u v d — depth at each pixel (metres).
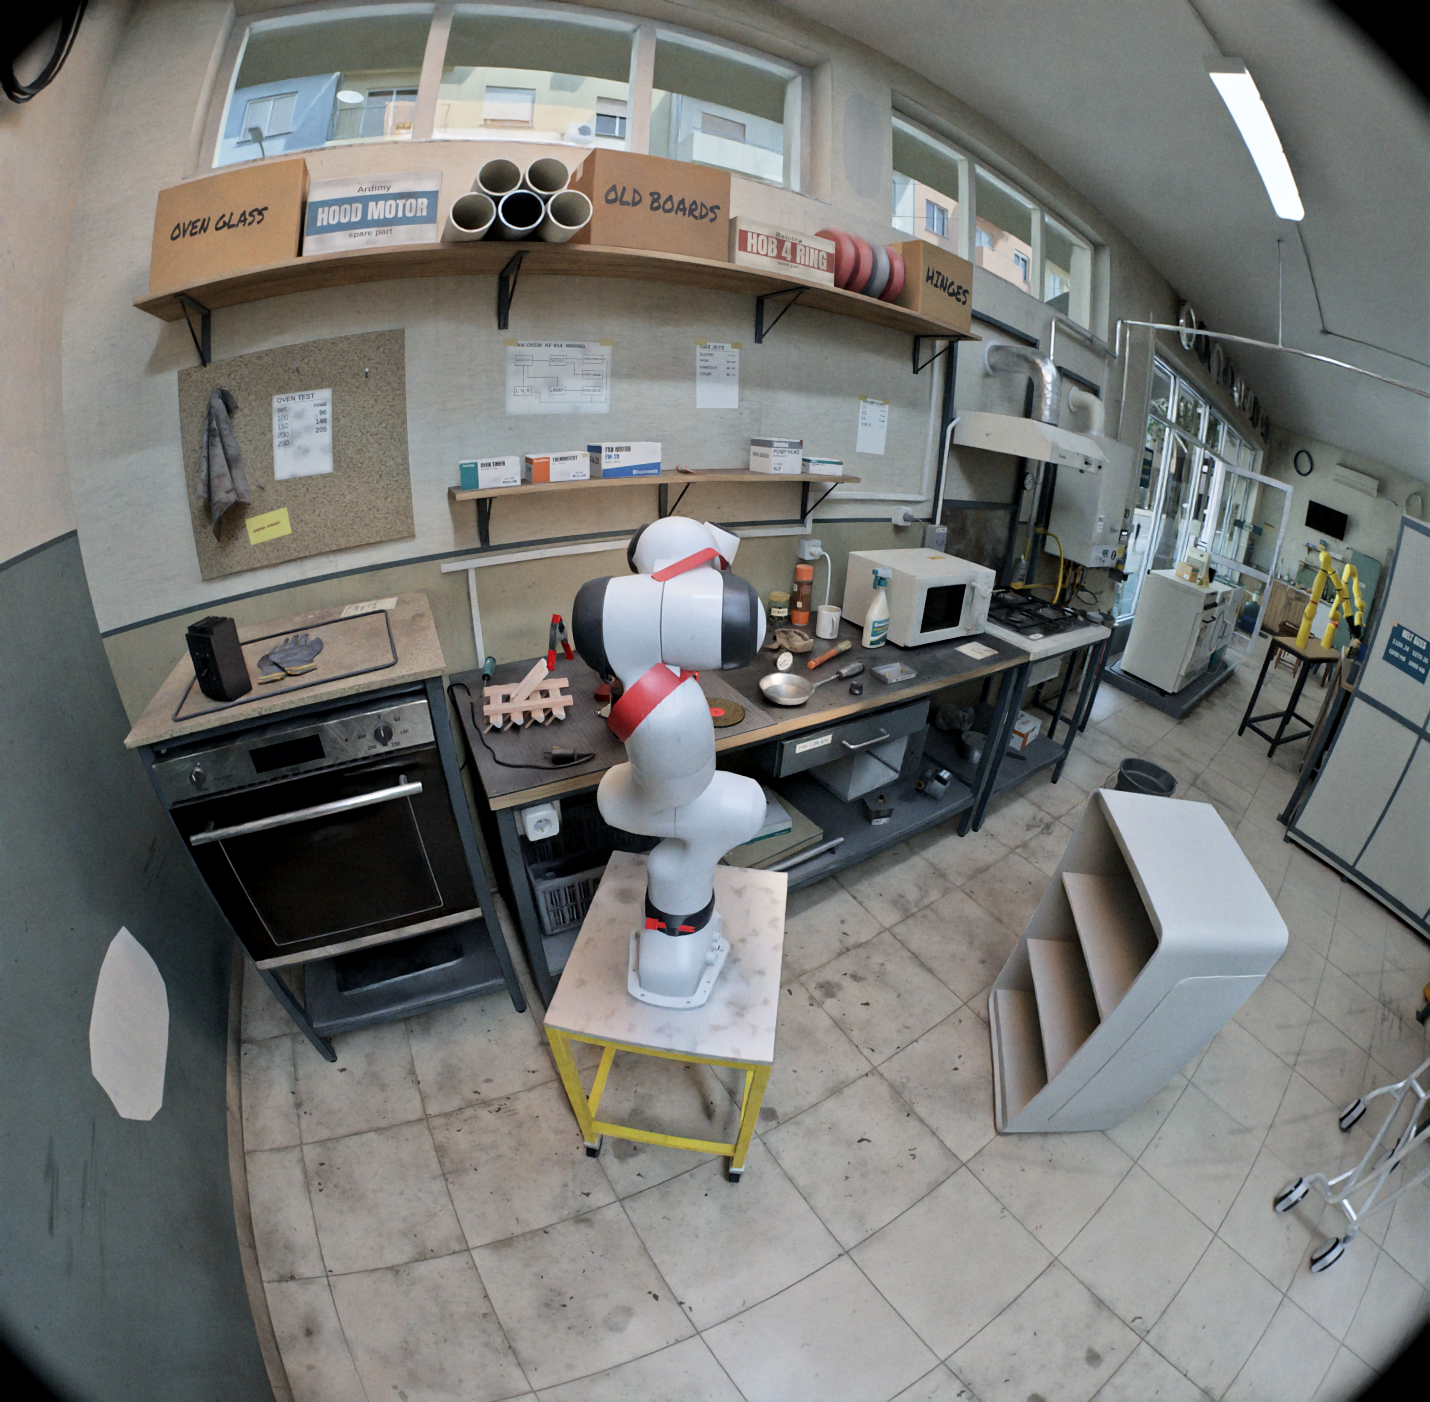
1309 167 0.615
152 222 0.598
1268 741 2.956
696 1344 0.743
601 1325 0.772
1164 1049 0.887
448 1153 1.123
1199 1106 1.083
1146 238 2.080
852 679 1.656
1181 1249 0.701
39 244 0.348
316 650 1.056
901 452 2.084
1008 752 2.434
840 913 1.992
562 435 1.476
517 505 1.506
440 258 0.961
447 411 1.292
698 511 1.791
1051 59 0.885
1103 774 2.798
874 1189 1.096
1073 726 2.561
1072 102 1.108
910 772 2.360
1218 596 3.430
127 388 0.786
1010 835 2.365
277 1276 0.662
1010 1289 0.776
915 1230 0.977
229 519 1.092
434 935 1.582
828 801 2.209
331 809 0.927
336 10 0.516
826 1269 0.910
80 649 0.874
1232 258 1.754
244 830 0.843
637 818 0.815
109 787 0.946
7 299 0.326
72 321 0.590
